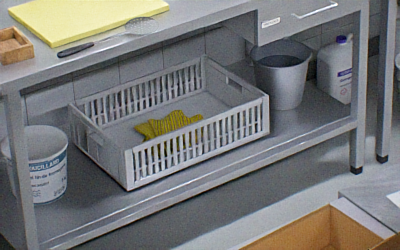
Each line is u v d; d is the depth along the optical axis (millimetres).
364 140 4368
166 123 4243
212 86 4456
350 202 2813
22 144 3481
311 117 4331
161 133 4173
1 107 4235
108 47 3491
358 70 4206
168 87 4396
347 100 4878
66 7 3702
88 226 3791
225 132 4233
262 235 2711
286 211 4240
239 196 4334
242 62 4730
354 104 4287
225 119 4313
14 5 3778
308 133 4234
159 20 3637
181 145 4005
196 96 4471
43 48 3502
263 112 4168
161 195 3928
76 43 3522
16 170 3514
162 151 3966
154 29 3571
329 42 5077
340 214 2597
